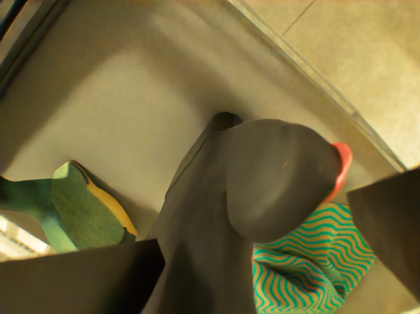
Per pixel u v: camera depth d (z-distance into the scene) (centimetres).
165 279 8.5
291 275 29.4
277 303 26.1
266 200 6.4
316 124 20.4
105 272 6.1
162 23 17.5
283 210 6.3
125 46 18.6
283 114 20.3
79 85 20.8
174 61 18.9
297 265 28.0
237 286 6.4
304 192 6.2
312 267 27.3
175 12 17.0
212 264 7.0
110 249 6.4
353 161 21.9
